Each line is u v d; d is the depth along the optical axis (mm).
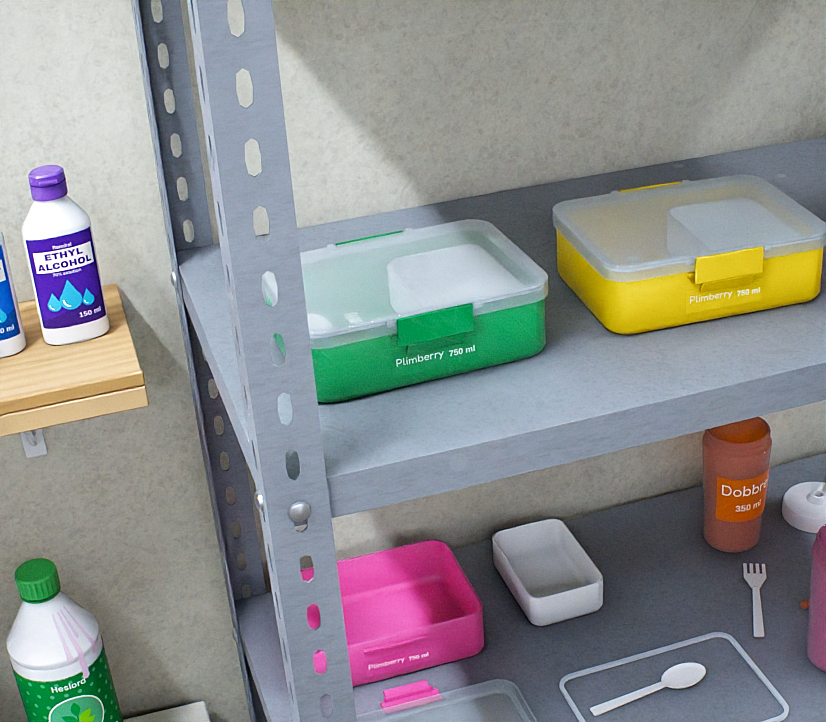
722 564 1301
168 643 1338
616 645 1209
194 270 1097
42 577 1130
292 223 730
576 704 1144
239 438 902
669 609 1247
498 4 1152
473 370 914
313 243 1128
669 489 1446
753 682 1148
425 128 1183
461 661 1206
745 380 876
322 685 876
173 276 1122
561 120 1218
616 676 1172
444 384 900
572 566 1311
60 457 1214
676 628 1222
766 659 1173
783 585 1263
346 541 1348
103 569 1278
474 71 1173
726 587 1269
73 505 1239
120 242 1144
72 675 1151
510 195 1193
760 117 1279
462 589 1249
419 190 1207
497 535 1318
